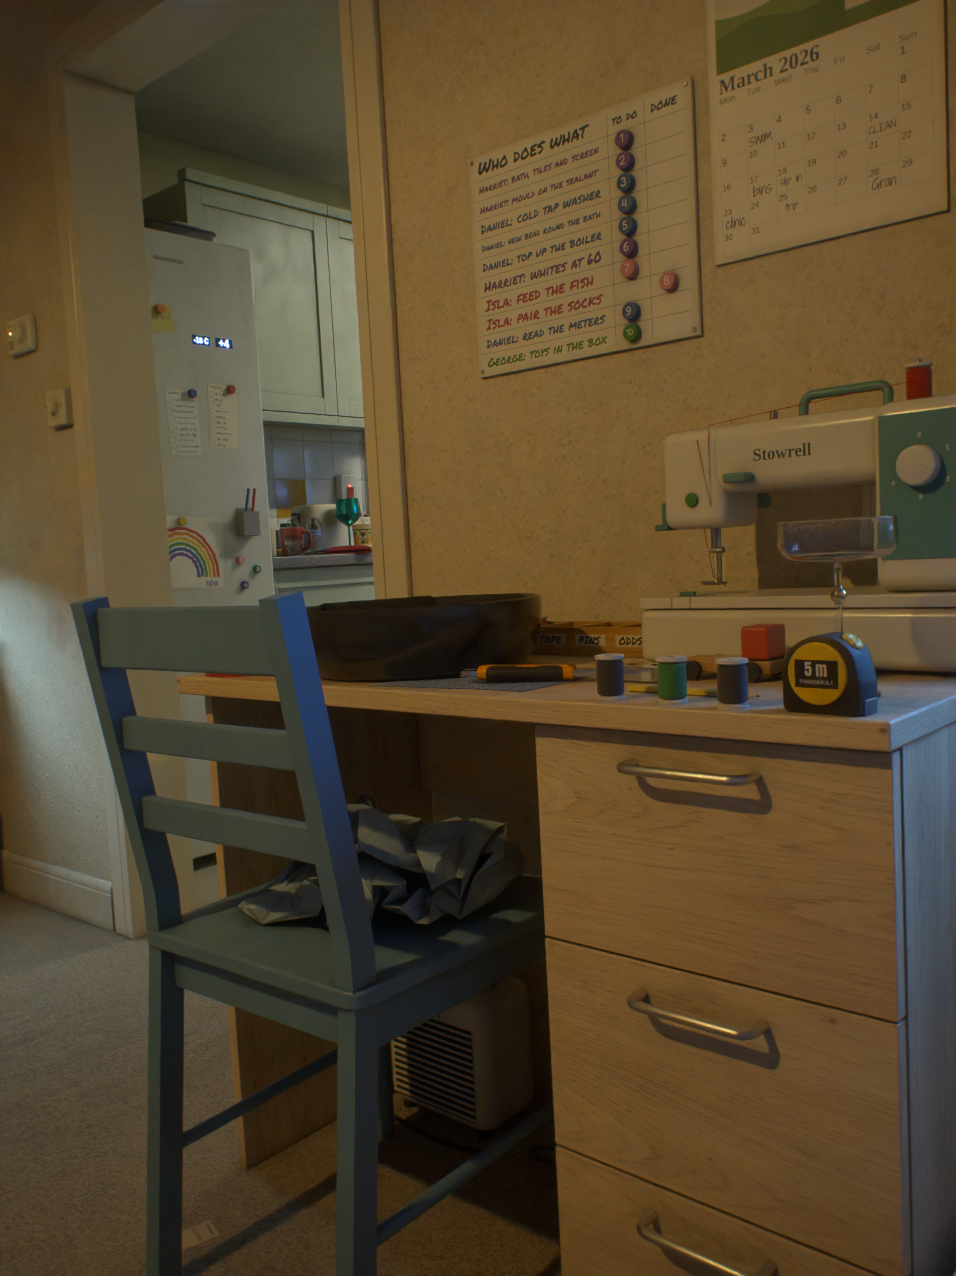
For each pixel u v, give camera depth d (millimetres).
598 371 1588
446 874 1275
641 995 1049
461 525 1796
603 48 1530
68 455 2621
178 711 2694
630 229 1508
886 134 1281
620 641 1446
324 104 3574
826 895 924
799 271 1372
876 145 1289
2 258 2744
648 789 1034
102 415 2528
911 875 905
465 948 1215
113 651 1231
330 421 3954
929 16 1237
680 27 1448
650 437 1540
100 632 1244
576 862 1101
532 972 1787
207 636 1116
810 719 895
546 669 1211
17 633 2888
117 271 2552
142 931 2626
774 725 917
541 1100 1744
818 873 927
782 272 1387
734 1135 1008
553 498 1664
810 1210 963
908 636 1099
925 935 933
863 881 901
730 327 1442
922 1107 933
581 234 1575
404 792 1823
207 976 1291
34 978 2391
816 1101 949
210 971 1286
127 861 2593
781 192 1372
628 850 1056
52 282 2592
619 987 1080
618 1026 1085
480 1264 1351
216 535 3190
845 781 903
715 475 1269
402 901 1264
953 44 1228
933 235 1262
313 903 1283
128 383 2578
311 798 1066
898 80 1266
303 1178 1560
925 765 927
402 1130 1676
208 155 3917
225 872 1552
